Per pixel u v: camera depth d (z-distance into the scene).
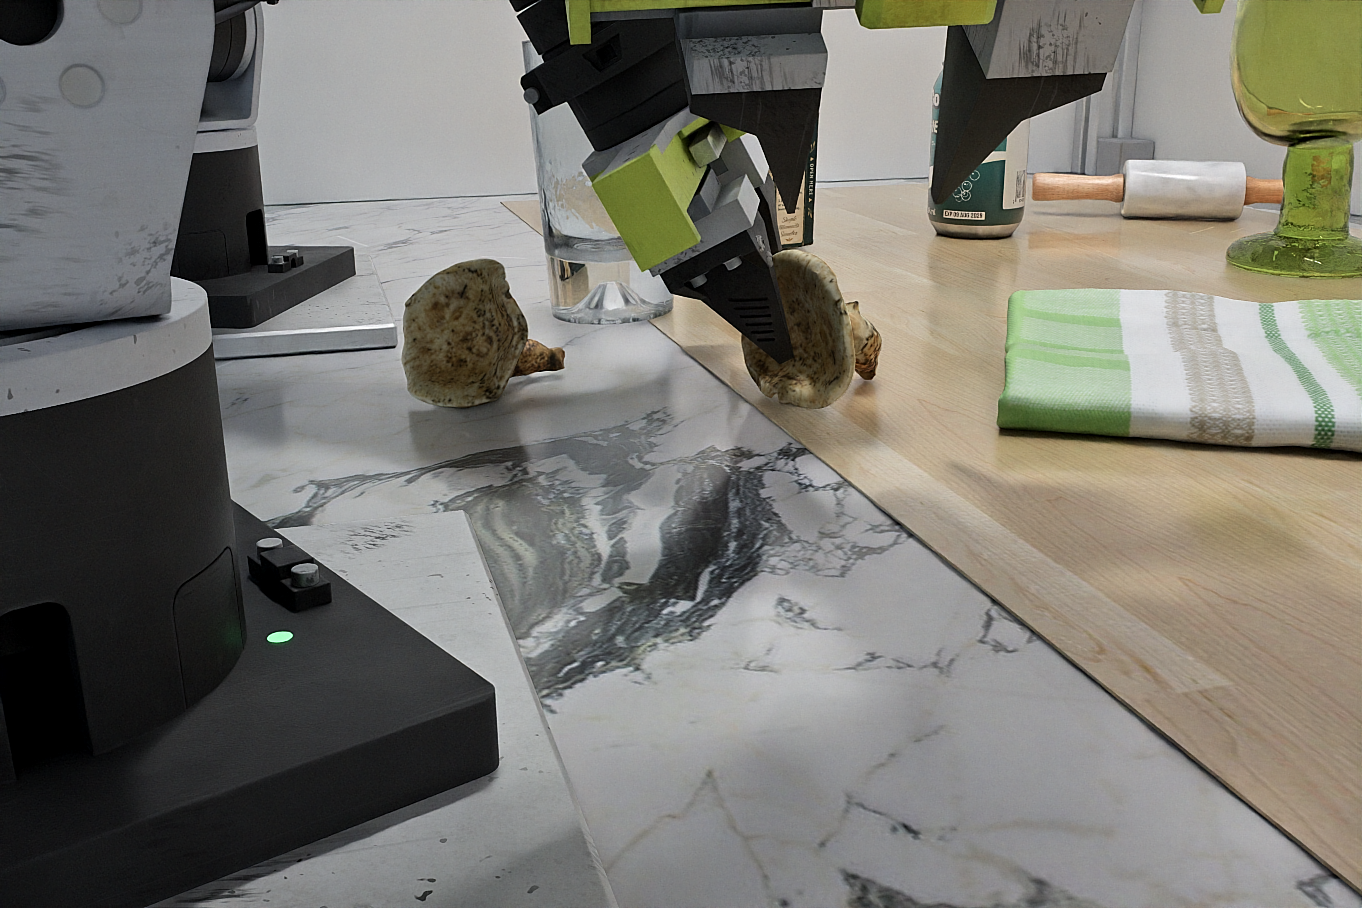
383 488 0.429
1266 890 0.227
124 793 0.210
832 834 0.244
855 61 1.222
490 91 1.141
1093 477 0.430
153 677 0.228
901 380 0.548
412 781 0.233
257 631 0.266
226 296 0.602
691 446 0.469
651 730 0.281
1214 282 0.748
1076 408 0.465
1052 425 0.469
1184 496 0.412
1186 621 0.326
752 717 0.286
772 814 0.250
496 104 1.145
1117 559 0.364
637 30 0.457
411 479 0.438
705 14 0.361
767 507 0.409
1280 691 0.291
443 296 0.537
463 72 1.130
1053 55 0.373
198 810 0.208
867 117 1.240
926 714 0.286
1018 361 0.492
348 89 1.109
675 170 0.439
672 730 0.281
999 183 0.886
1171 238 0.901
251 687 0.244
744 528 0.393
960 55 0.396
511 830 0.226
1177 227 0.949
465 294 0.537
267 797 0.215
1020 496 0.413
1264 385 0.471
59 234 0.208
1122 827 0.245
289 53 1.088
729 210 0.458
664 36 0.460
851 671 0.305
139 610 0.223
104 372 0.210
